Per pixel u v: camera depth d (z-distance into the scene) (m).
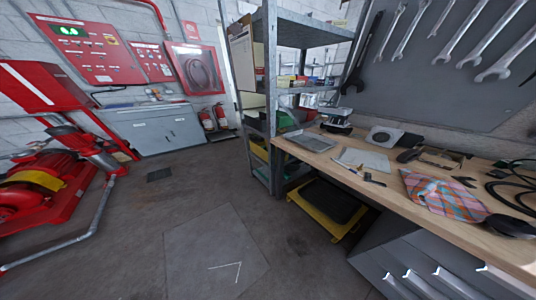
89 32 1.184
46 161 1.261
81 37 1.176
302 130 0.803
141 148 1.742
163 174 1.573
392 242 0.467
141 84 1.661
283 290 0.712
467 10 0.452
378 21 0.599
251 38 0.516
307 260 0.830
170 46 1.480
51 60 1.257
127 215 1.098
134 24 1.398
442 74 0.548
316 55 2.919
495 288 0.306
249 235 0.960
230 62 0.757
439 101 0.585
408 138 0.622
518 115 0.470
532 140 0.470
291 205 1.187
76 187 1.277
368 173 0.473
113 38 1.268
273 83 0.587
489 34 0.424
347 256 0.772
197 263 0.815
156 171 1.619
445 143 0.634
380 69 0.687
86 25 1.157
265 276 0.762
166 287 0.721
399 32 0.586
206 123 2.257
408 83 0.633
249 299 0.683
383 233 0.593
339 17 2.699
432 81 0.576
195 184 1.419
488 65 0.466
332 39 0.715
